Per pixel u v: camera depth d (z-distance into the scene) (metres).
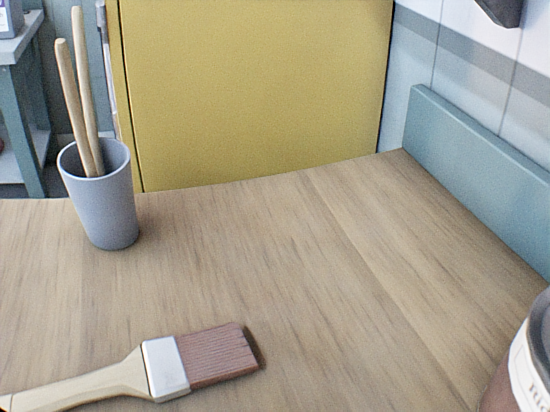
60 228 0.380
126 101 0.527
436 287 0.333
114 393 0.212
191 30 0.532
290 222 0.434
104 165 0.401
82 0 1.711
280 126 0.613
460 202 0.457
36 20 1.515
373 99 0.659
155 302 0.309
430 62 0.554
